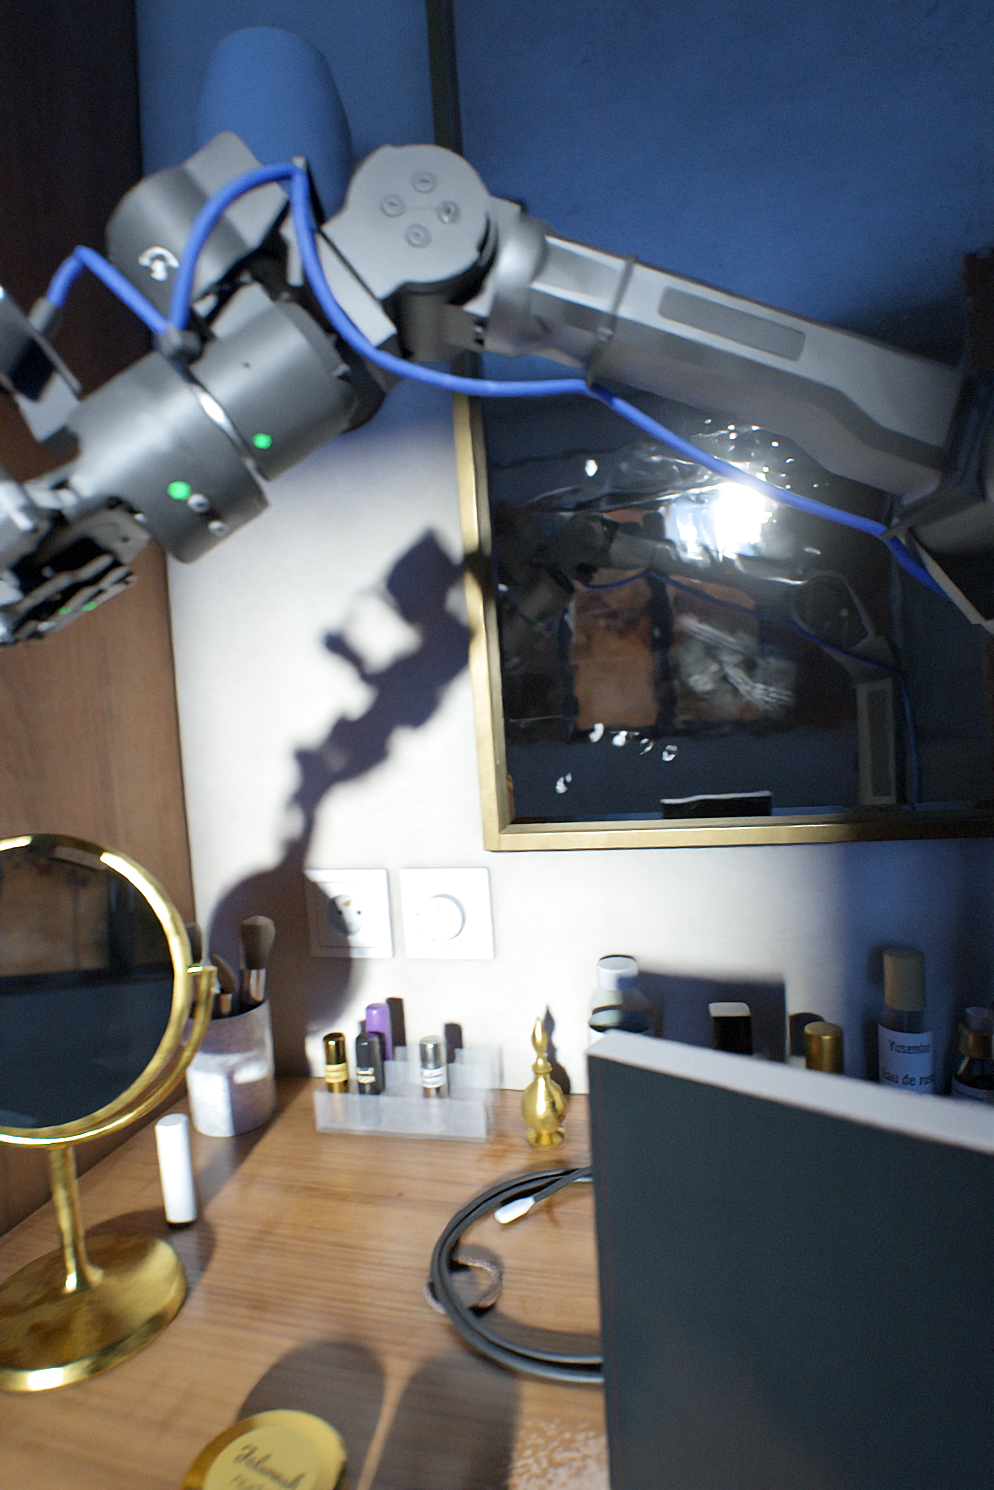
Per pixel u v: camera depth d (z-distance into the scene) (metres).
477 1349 0.392
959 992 0.582
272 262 0.312
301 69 0.531
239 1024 0.625
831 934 0.604
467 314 0.316
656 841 0.604
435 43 0.610
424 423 0.665
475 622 0.631
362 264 0.294
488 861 0.674
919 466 0.320
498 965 0.678
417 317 0.322
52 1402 0.368
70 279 0.320
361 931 0.696
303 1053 0.734
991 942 0.574
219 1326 0.417
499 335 0.322
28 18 0.584
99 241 0.662
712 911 0.627
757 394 0.322
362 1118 0.623
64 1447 0.342
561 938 0.662
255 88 0.519
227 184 0.303
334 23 0.664
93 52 0.657
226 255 0.299
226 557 0.723
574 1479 0.316
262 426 0.306
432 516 0.668
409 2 0.645
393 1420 0.352
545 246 0.304
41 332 0.316
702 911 0.629
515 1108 0.644
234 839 0.739
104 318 0.666
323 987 0.724
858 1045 0.604
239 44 0.527
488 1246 0.473
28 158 0.585
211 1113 0.623
